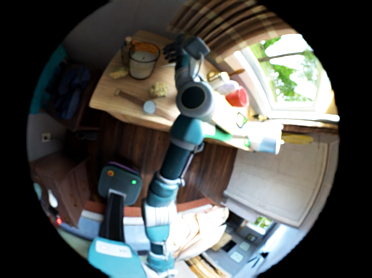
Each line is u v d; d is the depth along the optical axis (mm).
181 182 190
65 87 143
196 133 147
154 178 181
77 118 270
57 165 181
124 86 201
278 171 972
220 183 1712
